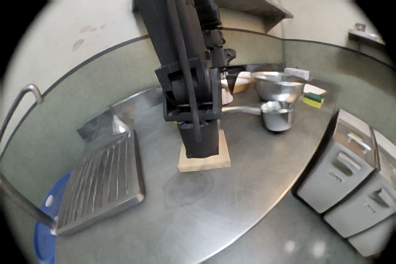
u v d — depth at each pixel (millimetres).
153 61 423
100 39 246
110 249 98
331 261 265
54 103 244
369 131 280
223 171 178
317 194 537
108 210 130
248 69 672
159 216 139
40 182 277
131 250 101
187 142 170
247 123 264
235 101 377
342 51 293
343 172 339
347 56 278
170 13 58
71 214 122
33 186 236
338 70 412
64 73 222
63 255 63
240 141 222
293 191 839
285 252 504
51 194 286
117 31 266
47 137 268
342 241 319
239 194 144
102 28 221
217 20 194
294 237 560
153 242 111
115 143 285
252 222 113
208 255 94
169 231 121
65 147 354
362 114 356
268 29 528
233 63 620
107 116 420
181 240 111
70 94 283
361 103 337
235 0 287
